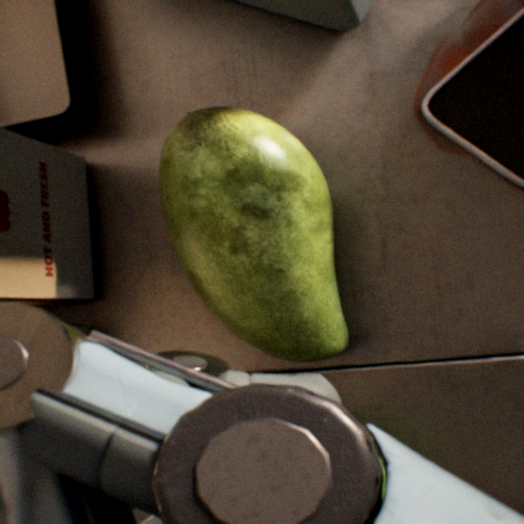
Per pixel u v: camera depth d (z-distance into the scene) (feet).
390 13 1.268
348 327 1.249
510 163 1.172
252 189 1.106
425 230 1.230
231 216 1.108
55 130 1.404
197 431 0.273
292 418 0.270
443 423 1.202
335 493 0.258
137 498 0.286
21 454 0.358
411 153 1.244
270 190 1.110
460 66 1.194
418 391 1.214
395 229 1.241
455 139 1.193
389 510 0.249
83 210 1.323
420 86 1.246
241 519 0.257
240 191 1.105
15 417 0.292
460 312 1.207
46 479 0.337
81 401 0.292
